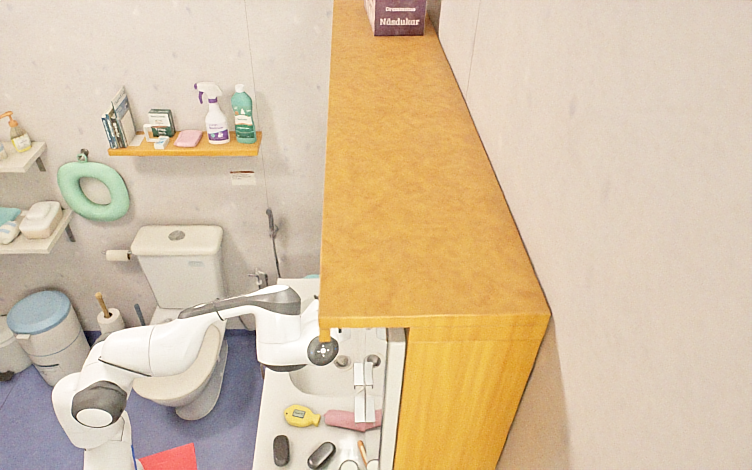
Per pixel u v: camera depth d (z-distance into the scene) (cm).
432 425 67.5
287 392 173.2
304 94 210.2
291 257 264.4
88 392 107.2
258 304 110.6
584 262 47.8
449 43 108.4
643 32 38.0
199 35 193.4
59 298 253.2
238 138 209.7
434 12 126.0
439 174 75.0
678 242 34.1
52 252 254.8
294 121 217.4
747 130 28.2
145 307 281.9
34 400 262.9
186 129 217.1
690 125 32.9
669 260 35.1
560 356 53.2
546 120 56.6
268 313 110.3
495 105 75.8
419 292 56.7
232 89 207.3
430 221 66.5
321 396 172.6
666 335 35.5
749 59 28.0
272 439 160.1
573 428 50.1
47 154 221.0
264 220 248.9
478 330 56.0
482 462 74.4
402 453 71.6
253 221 249.0
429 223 66.1
